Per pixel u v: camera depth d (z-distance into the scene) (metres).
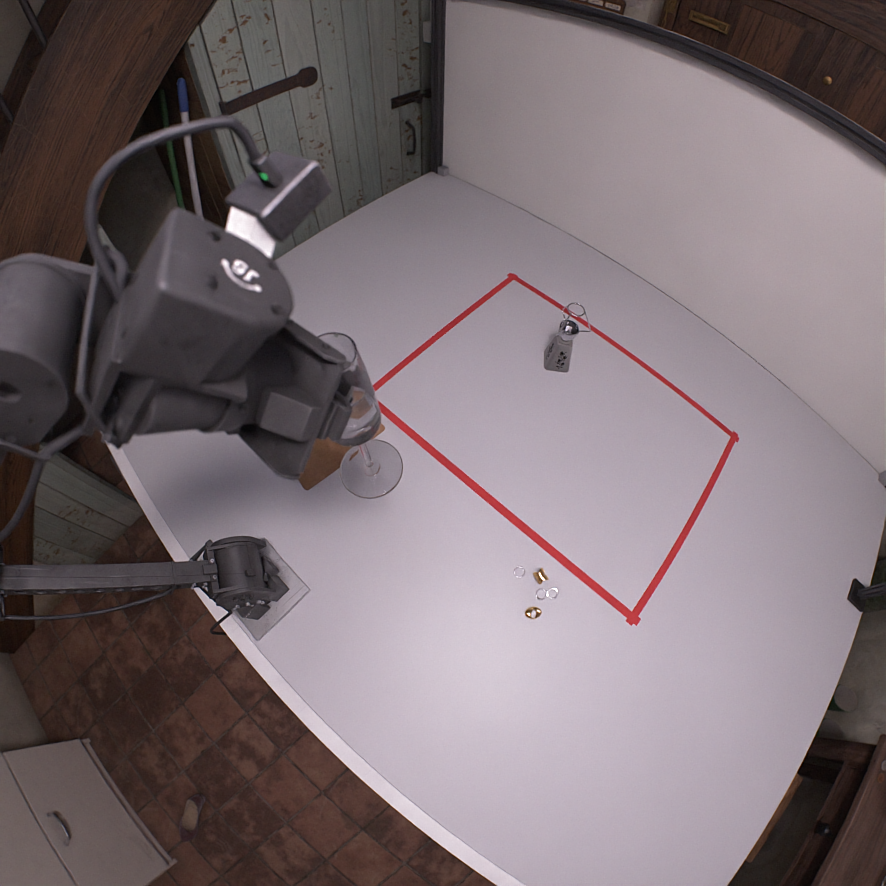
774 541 0.751
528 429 0.864
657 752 0.578
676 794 0.536
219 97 0.821
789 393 0.930
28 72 0.739
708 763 0.558
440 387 0.906
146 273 0.149
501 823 0.531
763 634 0.664
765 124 0.572
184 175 1.309
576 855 0.496
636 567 0.736
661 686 0.634
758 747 0.560
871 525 0.758
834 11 0.449
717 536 0.760
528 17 0.717
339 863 1.025
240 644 0.663
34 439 0.160
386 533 0.763
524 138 1.014
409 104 1.303
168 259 0.137
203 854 0.986
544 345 0.964
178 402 0.194
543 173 1.064
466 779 0.569
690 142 0.719
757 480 0.816
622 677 0.645
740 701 0.607
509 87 0.912
